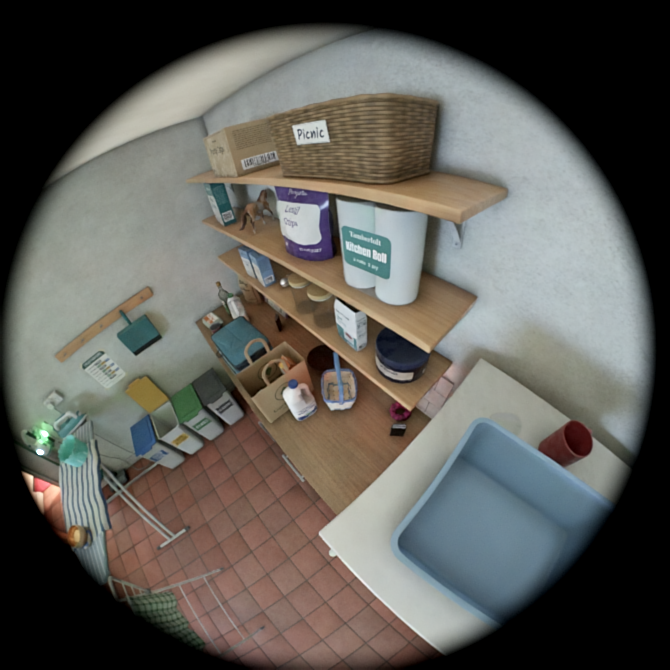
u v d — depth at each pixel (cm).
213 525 155.3
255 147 64.2
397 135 30.3
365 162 35.0
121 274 120.4
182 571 129.8
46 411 113.5
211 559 137.6
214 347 153.0
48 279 87.9
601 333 33.4
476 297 55.6
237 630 93.1
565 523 28.6
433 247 58.0
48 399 110.1
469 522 35.8
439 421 50.5
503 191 33.8
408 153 34.4
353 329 77.2
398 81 34.3
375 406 113.0
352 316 73.5
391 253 46.9
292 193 66.9
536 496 32.3
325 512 157.8
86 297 110.2
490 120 28.7
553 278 37.7
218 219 119.4
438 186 34.8
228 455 194.0
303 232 68.5
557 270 36.1
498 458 36.0
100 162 78.6
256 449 195.7
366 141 31.7
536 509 33.4
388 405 112.4
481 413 49.9
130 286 128.1
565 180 25.6
